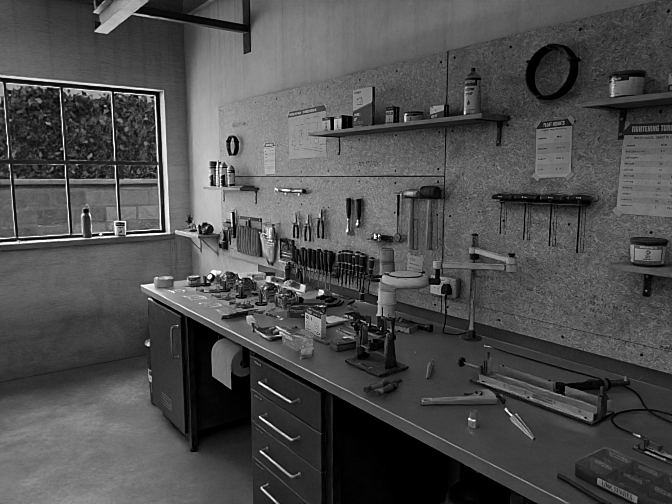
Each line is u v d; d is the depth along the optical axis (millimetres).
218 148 4504
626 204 1865
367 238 2996
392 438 2258
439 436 1496
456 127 2434
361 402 1760
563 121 2024
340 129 2832
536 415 1627
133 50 4653
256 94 3924
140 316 4938
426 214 2624
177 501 2738
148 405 3886
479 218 2372
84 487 2862
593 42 1912
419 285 2090
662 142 1759
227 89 4286
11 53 4142
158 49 4773
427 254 2640
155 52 4761
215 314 2820
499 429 1537
